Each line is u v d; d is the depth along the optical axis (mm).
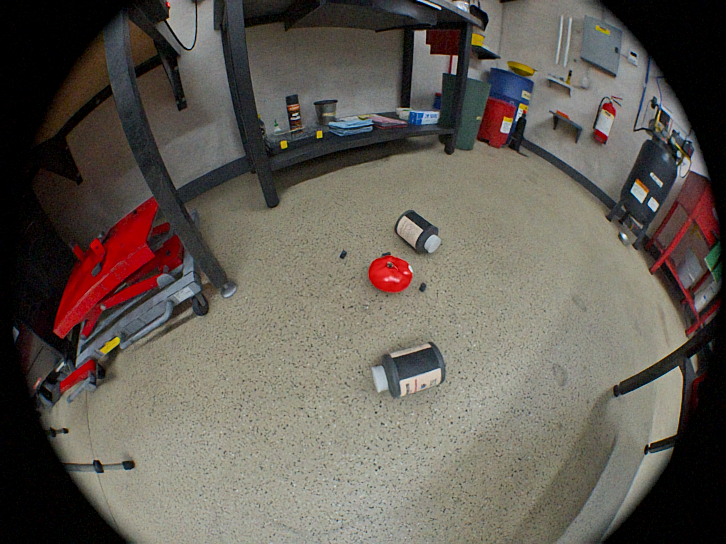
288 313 509
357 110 1145
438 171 988
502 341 452
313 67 800
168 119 554
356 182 892
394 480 280
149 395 322
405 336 474
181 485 198
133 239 312
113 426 211
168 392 344
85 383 181
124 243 307
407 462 303
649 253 718
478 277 575
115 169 477
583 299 508
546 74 909
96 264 254
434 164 1043
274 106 866
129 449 194
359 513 233
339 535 196
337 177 926
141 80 308
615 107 514
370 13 421
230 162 939
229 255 634
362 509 239
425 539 181
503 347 442
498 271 588
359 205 780
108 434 183
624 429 185
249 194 873
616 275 571
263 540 161
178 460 239
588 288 535
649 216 517
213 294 538
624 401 245
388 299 535
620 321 426
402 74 1035
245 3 250
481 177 986
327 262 610
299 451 315
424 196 827
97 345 260
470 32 533
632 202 628
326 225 710
